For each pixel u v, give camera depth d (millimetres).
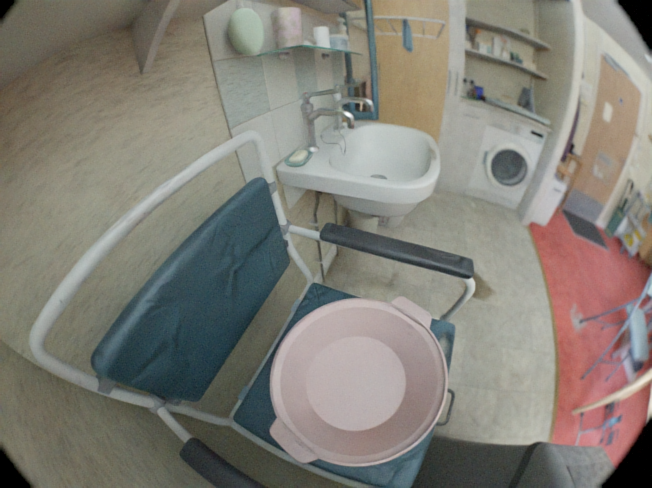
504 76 1073
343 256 1324
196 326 283
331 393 357
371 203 523
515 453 133
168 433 234
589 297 651
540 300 826
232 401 607
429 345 323
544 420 329
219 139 371
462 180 1562
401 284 1127
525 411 431
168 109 250
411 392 317
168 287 228
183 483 118
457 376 702
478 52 933
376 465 231
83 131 139
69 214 150
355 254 1326
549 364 536
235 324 380
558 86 585
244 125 412
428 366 310
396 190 437
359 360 404
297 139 624
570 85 442
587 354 409
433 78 1046
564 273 884
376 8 837
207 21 219
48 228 120
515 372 605
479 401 578
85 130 141
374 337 434
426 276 1139
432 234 1375
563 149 755
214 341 327
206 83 292
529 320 770
